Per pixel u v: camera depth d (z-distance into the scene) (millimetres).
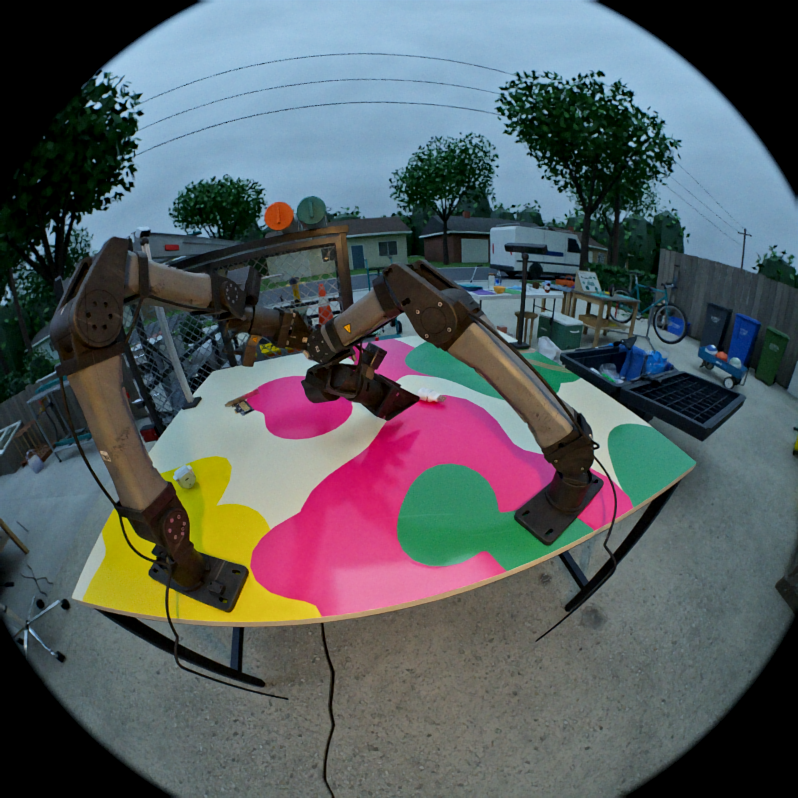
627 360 1926
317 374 533
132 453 227
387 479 495
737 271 2441
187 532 287
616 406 628
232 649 632
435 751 469
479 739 487
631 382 1370
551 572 1017
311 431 640
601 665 604
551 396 342
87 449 2008
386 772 406
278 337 501
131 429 228
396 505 442
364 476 505
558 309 5476
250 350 502
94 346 167
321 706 619
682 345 3528
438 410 680
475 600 972
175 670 616
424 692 669
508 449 536
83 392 173
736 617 444
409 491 467
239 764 352
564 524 358
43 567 746
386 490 472
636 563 927
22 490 1284
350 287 1397
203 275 337
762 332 2243
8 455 1419
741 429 1481
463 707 603
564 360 1743
